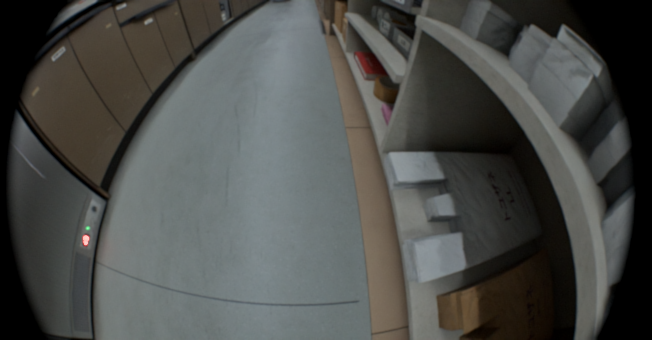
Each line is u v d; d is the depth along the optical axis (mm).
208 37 1141
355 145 590
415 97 305
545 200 287
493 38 133
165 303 344
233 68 896
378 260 423
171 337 298
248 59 946
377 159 564
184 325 324
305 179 530
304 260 425
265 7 2206
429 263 276
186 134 637
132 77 523
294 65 867
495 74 93
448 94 290
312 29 1239
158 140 634
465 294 216
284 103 698
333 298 383
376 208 488
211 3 992
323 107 682
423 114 340
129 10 300
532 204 319
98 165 413
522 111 77
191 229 454
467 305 207
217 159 569
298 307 372
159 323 311
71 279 198
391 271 409
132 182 531
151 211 475
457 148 433
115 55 363
